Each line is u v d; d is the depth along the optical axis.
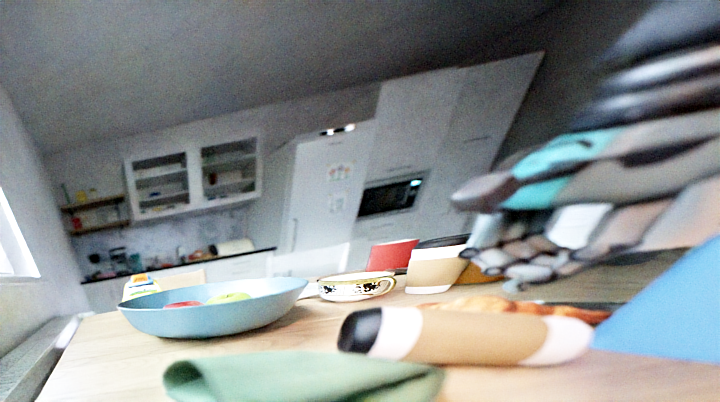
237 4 1.190
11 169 1.030
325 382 0.135
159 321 0.300
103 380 0.273
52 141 2.029
